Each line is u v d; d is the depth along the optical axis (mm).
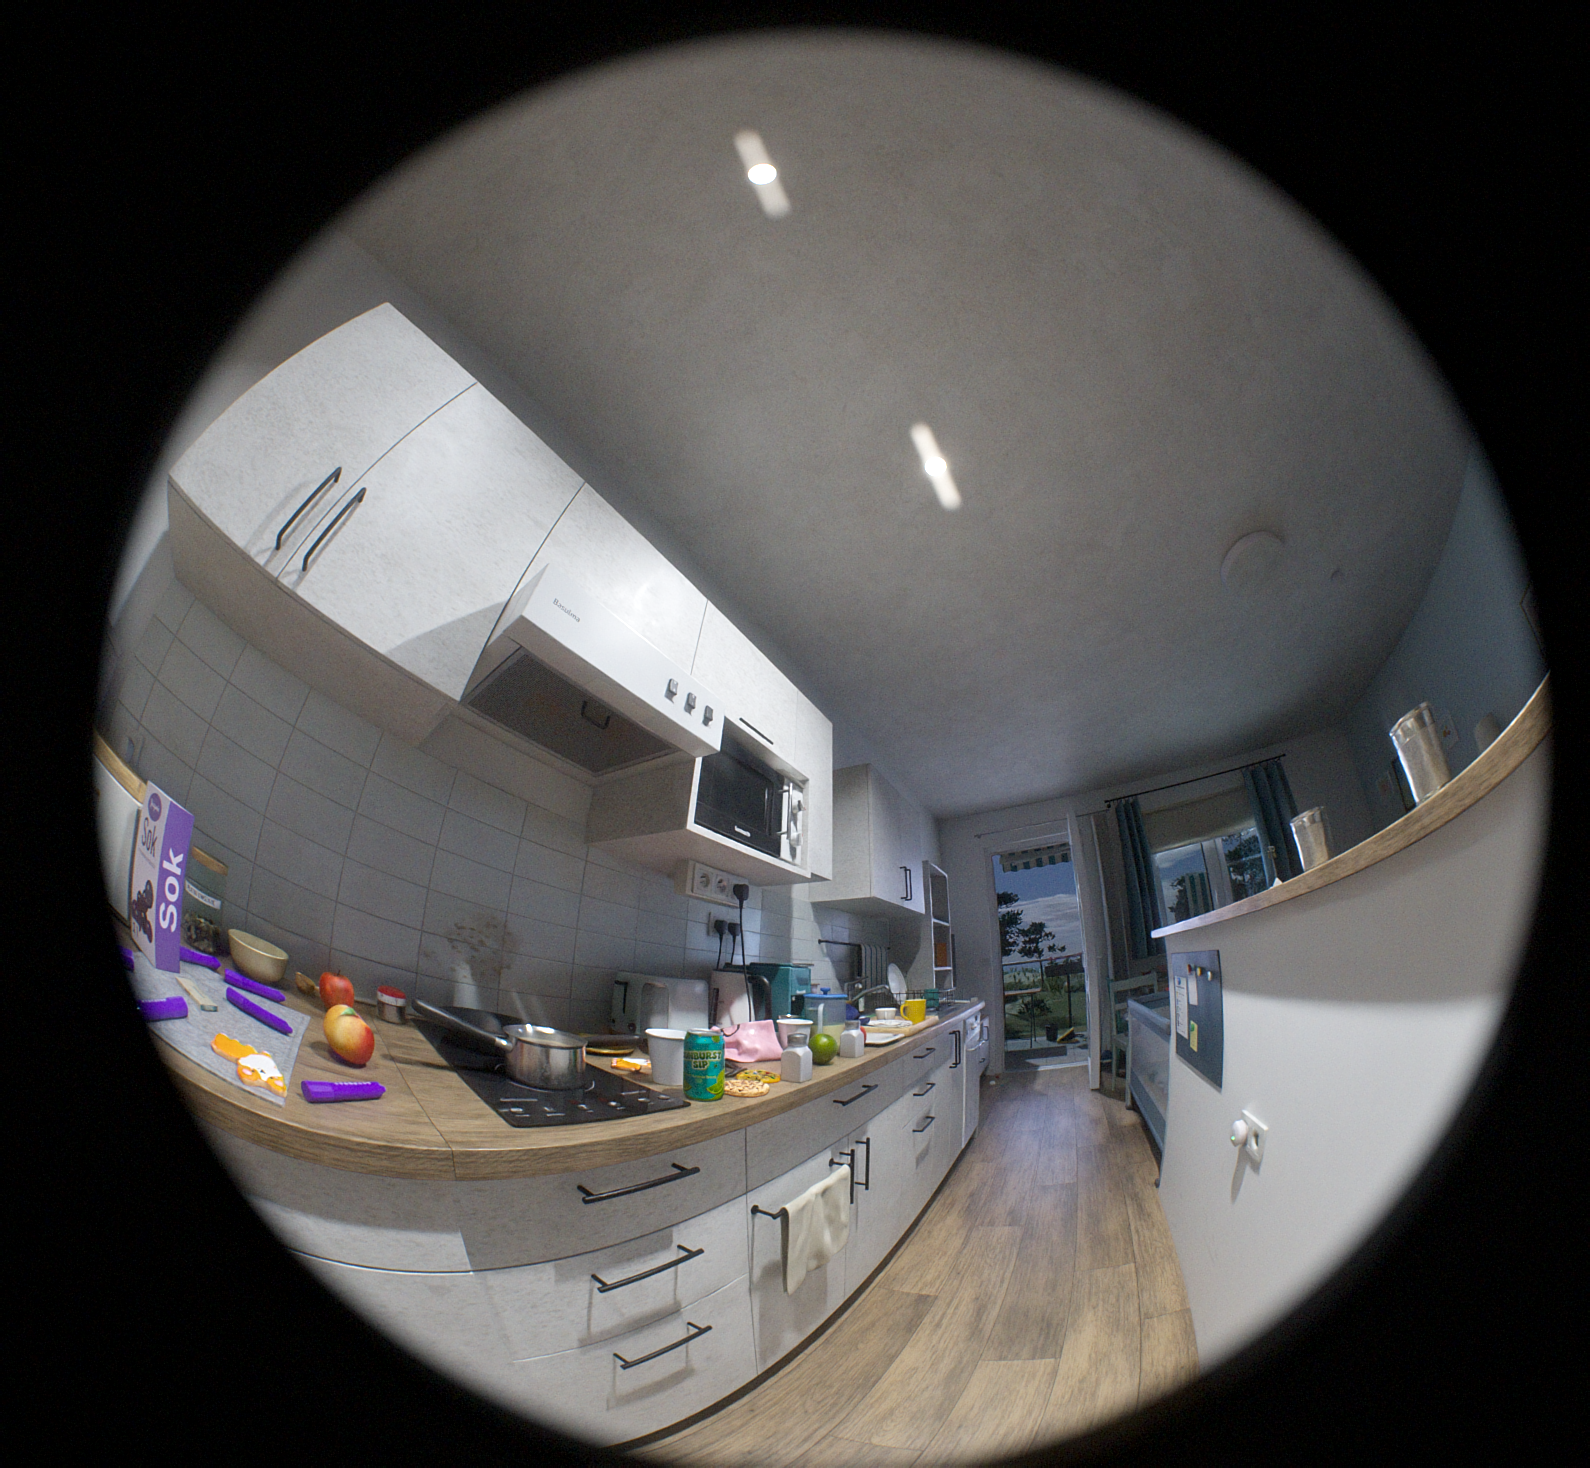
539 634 597
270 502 204
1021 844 4260
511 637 596
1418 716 149
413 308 454
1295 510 1086
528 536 711
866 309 877
